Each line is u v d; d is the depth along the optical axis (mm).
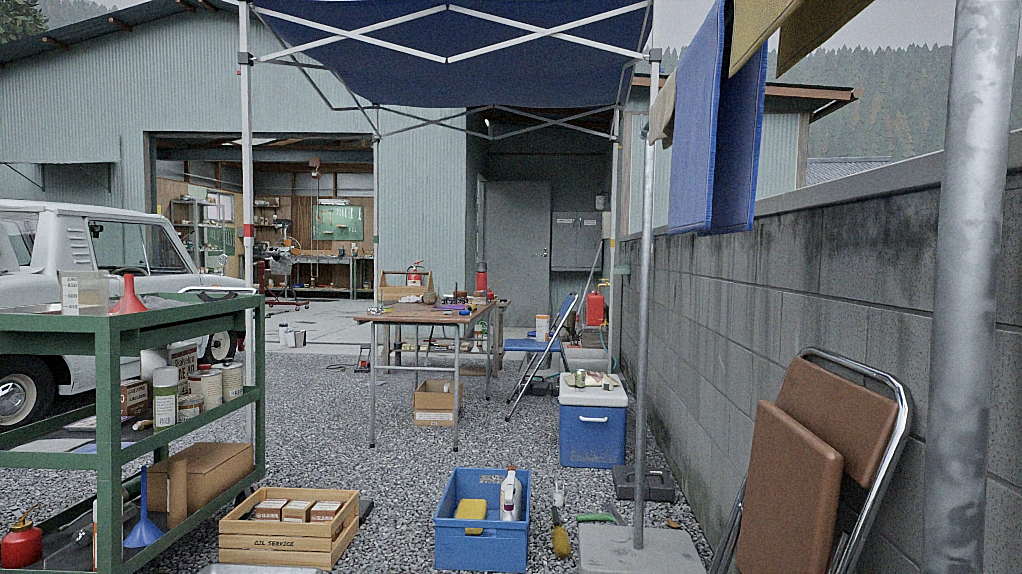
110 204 6567
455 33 2814
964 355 381
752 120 910
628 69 3427
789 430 1099
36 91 6562
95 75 6495
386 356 4823
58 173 6593
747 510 1266
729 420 1875
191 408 1890
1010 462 724
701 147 951
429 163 6233
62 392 3317
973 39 375
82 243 3430
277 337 6724
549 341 3806
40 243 3253
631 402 4073
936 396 395
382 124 6257
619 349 5184
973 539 386
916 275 911
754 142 891
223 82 6375
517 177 7955
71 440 1718
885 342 991
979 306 378
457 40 2887
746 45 754
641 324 1845
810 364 1209
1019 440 710
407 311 3174
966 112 378
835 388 1083
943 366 390
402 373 4883
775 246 1499
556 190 7919
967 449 384
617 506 2411
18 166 6628
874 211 1035
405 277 6330
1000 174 373
